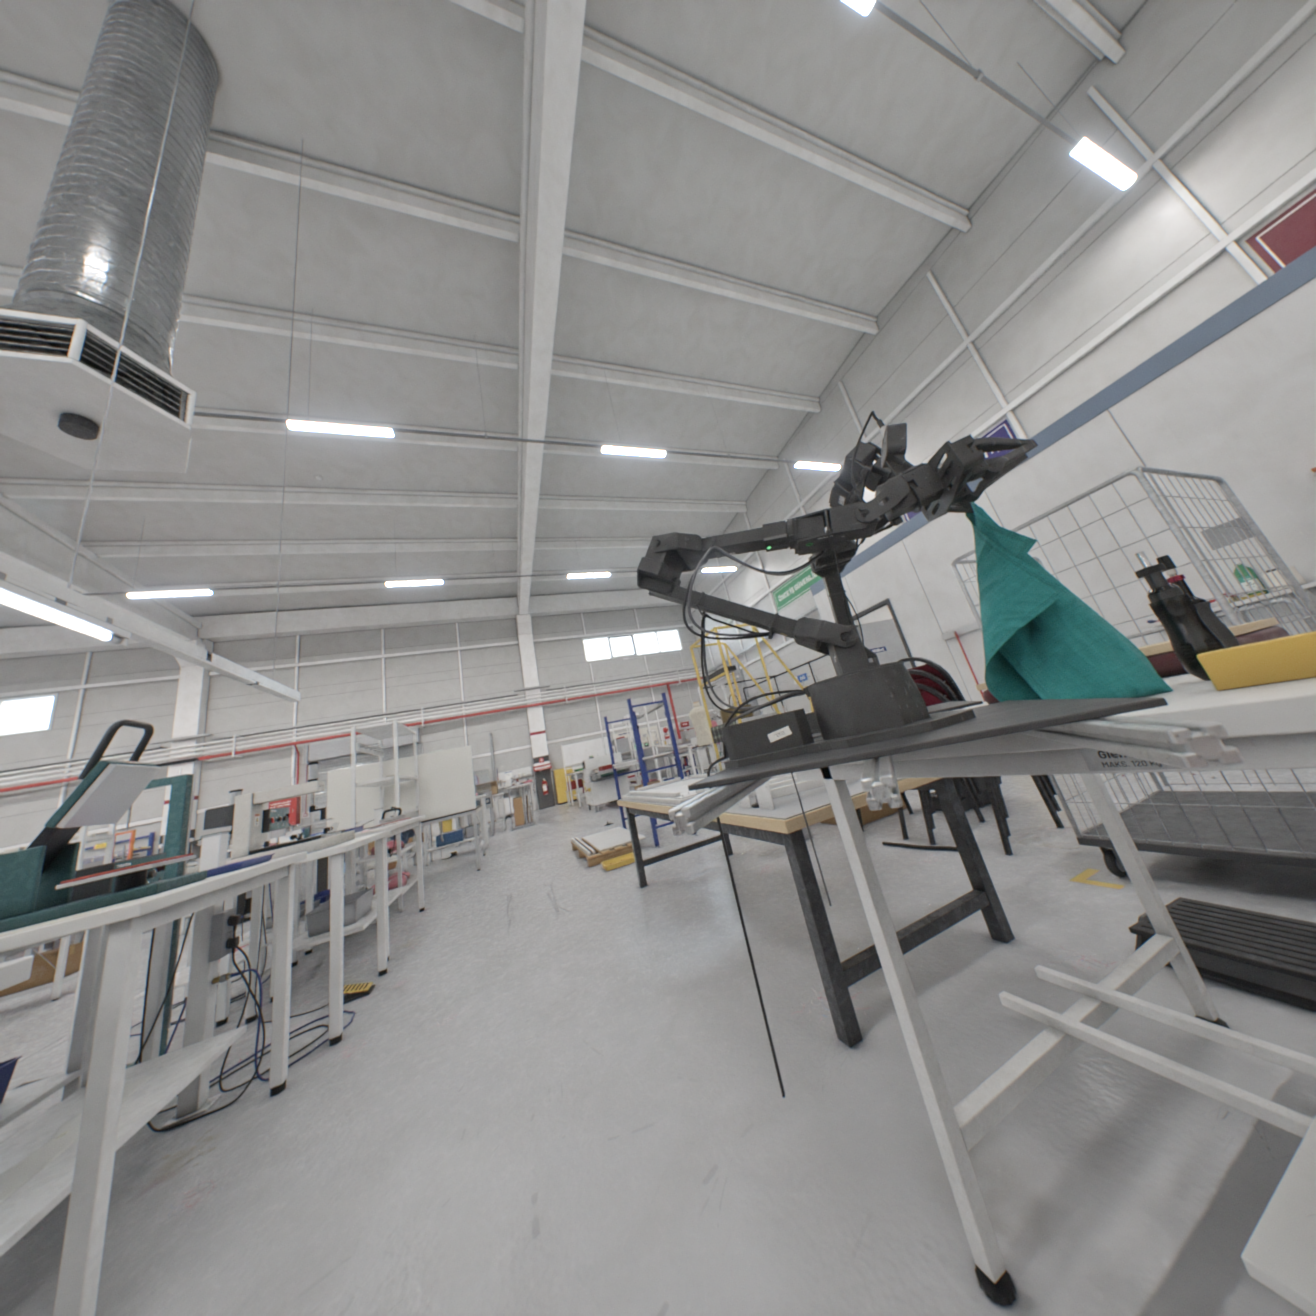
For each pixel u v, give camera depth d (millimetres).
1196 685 503
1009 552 597
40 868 1133
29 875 1117
